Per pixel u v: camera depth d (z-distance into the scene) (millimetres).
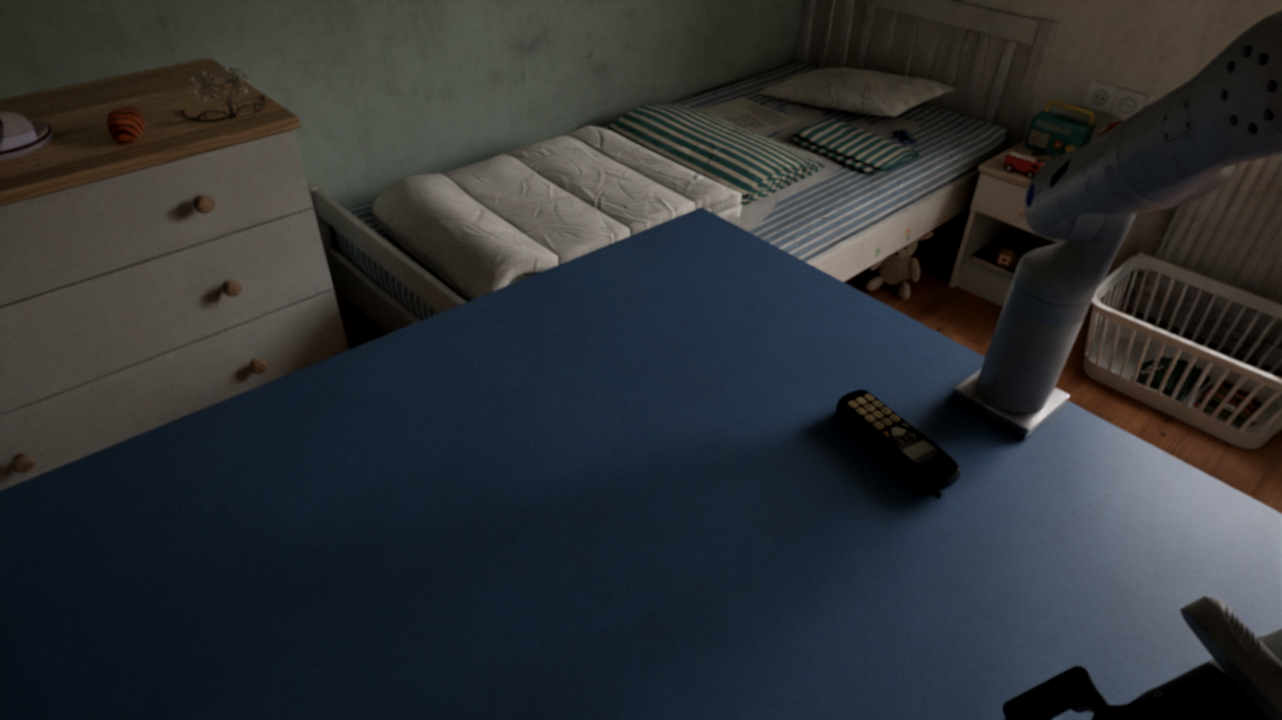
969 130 2705
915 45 2901
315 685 774
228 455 1013
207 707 755
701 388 1130
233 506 947
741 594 863
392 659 796
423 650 805
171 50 1777
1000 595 867
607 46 2595
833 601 857
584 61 2560
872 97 2680
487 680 781
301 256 1719
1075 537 931
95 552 892
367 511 945
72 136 1476
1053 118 2531
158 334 1590
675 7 2714
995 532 935
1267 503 2026
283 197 1633
